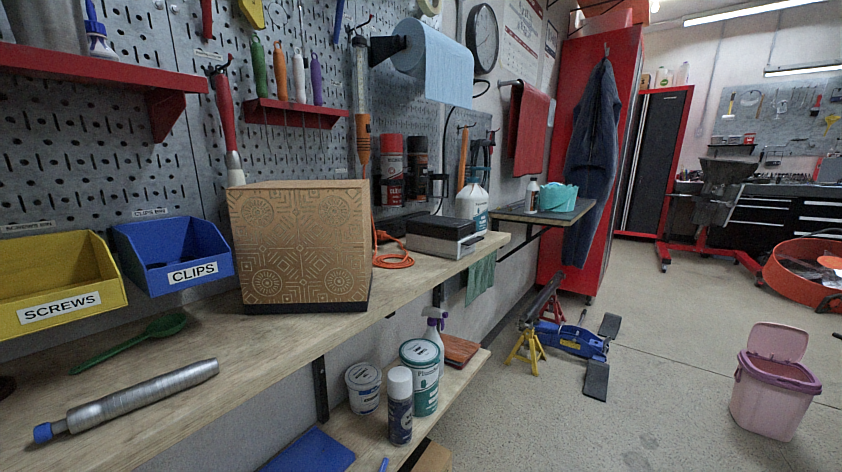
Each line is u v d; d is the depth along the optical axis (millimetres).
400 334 1170
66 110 414
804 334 1328
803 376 1334
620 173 2543
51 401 348
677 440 1331
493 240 999
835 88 3301
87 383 375
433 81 790
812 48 3377
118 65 335
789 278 2511
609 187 2195
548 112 2066
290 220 493
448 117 1142
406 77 943
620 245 4215
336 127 766
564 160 2387
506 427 1401
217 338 467
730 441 1325
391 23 859
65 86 410
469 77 930
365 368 951
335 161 780
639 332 2144
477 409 1502
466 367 1115
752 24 3590
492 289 1902
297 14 644
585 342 1822
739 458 1251
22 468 273
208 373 373
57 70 302
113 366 405
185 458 622
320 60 702
